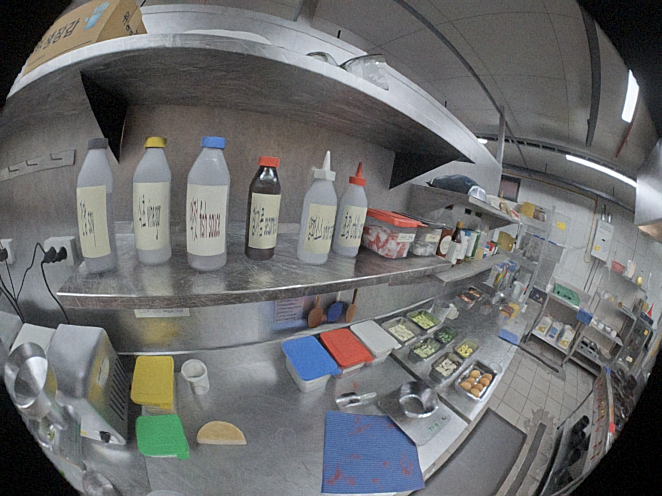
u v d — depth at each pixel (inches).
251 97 13.58
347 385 26.81
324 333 31.36
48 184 7.77
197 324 22.23
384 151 27.56
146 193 9.82
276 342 28.60
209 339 23.64
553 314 80.03
